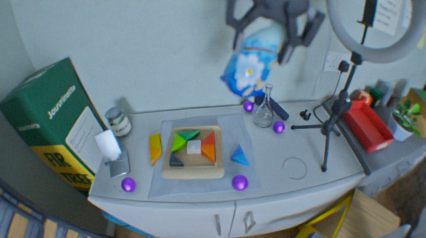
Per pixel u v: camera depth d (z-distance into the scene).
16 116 0.310
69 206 0.607
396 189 0.719
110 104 0.641
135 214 0.429
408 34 0.120
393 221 0.284
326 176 0.380
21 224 0.165
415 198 0.482
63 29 0.395
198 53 0.517
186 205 0.372
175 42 0.487
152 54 0.510
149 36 0.467
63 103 0.436
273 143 0.494
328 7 0.284
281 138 0.505
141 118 0.634
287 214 0.493
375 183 0.512
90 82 0.559
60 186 0.584
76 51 0.463
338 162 0.405
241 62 0.242
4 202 0.134
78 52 0.467
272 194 0.372
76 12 0.367
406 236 0.119
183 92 0.619
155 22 0.437
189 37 0.479
